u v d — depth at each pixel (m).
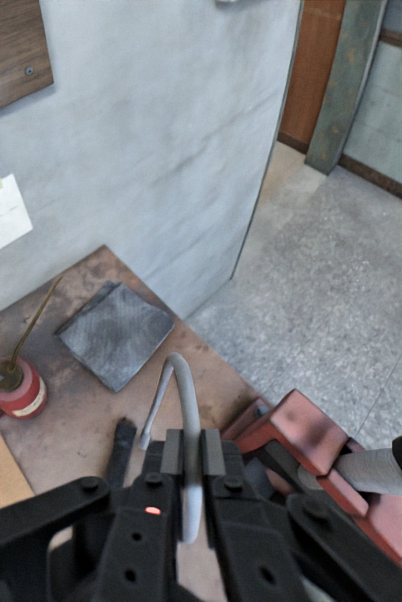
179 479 0.083
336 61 1.427
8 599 0.054
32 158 0.475
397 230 1.327
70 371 0.487
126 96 0.521
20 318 0.573
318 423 0.229
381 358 0.953
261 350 1.120
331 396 0.915
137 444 0.387
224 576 0.065
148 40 0.495
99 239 0.655
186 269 1.001
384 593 0.050
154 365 0.471
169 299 1.046
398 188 1.447
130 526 0.059
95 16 0.428
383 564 0.054
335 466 0.210
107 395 0.449
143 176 0.640
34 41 0.379
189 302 1.191
